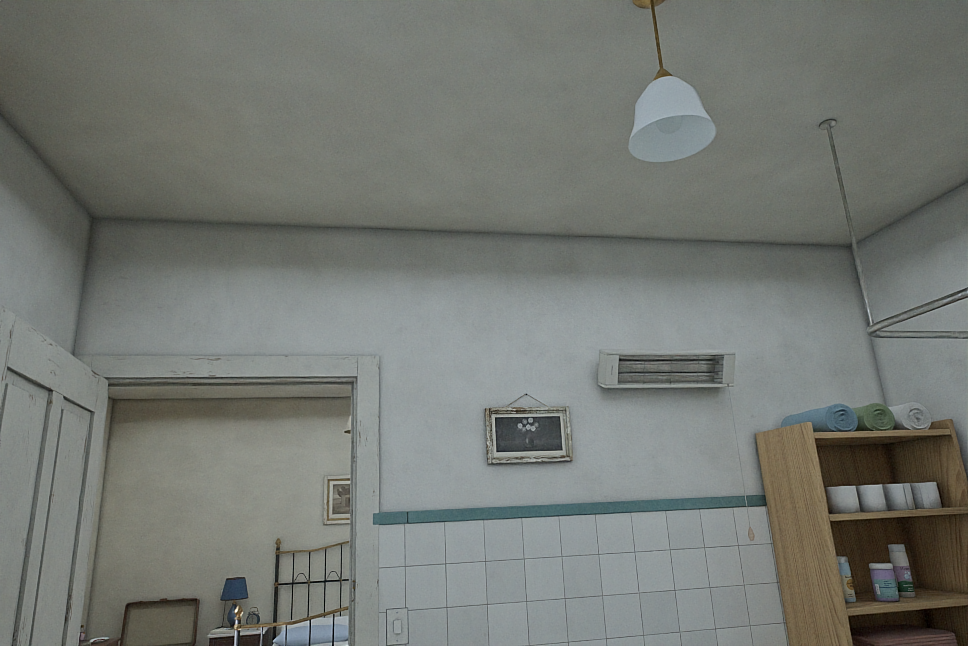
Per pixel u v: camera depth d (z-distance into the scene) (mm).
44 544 1843
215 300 2535
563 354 2746
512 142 2156
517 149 2199
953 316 2642
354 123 2012
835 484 2784
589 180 2430
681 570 2570
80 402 2075
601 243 2935
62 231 2280
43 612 1844
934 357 2727
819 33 1719
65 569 2003
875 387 2992
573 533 2531
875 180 2536
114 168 2196
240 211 2539
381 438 2504
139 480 5863
